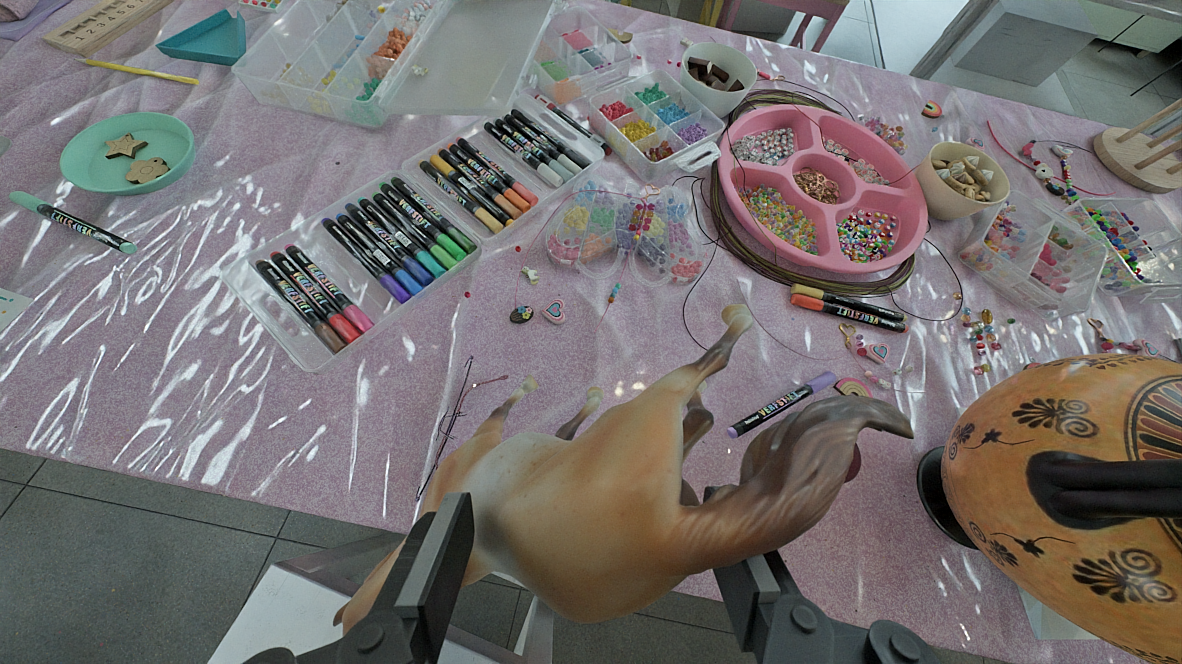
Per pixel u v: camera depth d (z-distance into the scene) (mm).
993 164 529
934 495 375
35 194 406
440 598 96
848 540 357
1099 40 2459
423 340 389
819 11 1435
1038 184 604
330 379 364
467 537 119
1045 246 506
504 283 426
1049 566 240
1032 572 252
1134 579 209
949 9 1900
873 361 439
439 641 96
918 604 342
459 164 470
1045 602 262
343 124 494
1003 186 516
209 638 832
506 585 932
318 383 361
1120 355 268
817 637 81
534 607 595
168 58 506
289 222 427
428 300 408
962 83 1639
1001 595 353
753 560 99
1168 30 2270
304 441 340
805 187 525
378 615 83
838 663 81
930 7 1886
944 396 431
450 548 104
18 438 317
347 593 381
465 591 916
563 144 505
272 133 475
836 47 2075
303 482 327
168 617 838
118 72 487
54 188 412
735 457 377
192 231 409
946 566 358
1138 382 244
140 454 322
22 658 787
